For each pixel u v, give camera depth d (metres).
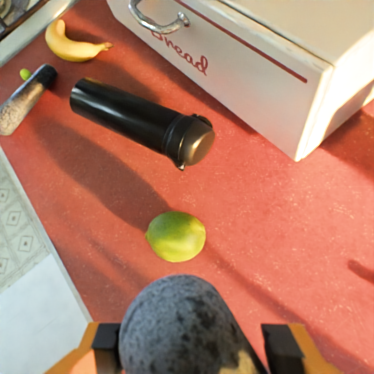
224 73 0.366
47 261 0.609
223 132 0.443
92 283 0.417
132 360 0.112
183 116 0.411
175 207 0.421
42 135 0.553
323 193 0.371
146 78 0.529
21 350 0.557
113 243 0.429
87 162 0.498
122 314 0.389
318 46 0.236
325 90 0.252
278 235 0.368
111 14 0.624
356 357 0.312
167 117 0.411
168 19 0.389
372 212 0.349
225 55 0.332
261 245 0.370
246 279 0.361
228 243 0.382
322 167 0.383
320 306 0.330
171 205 0.424
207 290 0.122
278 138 0.373
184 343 0.106
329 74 0.229
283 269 0.353
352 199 0.359
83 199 0.473
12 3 0.763
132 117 0.429
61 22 0.636
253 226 0.381
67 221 0.466
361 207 0.353
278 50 0.251
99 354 0.123
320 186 0.375
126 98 0.448
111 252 0.425
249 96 0.355
